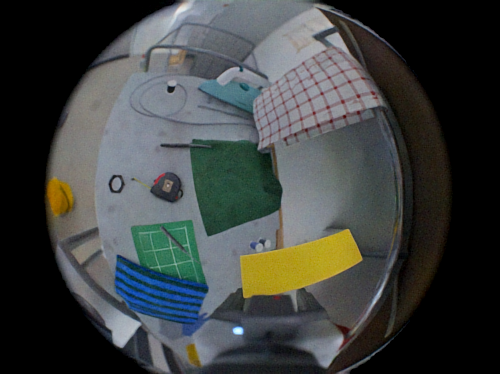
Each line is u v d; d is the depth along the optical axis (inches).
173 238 10.12
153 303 6.92
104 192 6.22
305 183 16.32
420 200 2.83
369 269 8.05
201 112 12.92
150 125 9.24
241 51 20.50
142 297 6.40
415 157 3.02
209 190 12.98
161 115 9.72
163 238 9.80
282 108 10.07
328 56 4.33
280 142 19.32
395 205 3.88
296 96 8.45
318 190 14.72
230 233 14.47
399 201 3.52
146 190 9.26
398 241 3.27
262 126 12.93
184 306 9.02
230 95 12.92
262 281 5.20
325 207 13.98
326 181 13.67
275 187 18.64
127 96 6.52
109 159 6.52
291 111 9.41
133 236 7.88
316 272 4.96
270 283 5.06
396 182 3.72
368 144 8.51
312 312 2.25
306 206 16.41
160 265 9.08
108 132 5.96
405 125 3.13
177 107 10.99
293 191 18.17
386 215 7.33
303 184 16.61
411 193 4.56
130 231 7.82
